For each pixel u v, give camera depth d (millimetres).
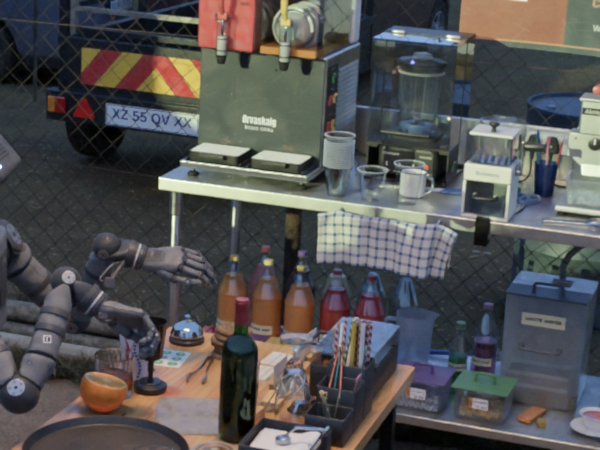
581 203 4656
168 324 4968
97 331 5651
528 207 4696
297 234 5510
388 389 3457
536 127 5044
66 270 3151
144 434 3134
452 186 4904
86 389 3204
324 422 3130
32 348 3083
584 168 4637
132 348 3396
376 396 3413
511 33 5042
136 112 7850
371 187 4836
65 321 3122
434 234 4531
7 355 3074
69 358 5550
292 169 4730
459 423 4729
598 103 4562
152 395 3350
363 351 3243
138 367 3414
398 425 5123
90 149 8566
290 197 4695
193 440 3131
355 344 3247
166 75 7777
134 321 3186
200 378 3463
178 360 3559
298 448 3019
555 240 4465
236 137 4906
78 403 3287
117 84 7886
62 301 3124
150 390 3342
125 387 3232
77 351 5543
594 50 4979
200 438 3143
